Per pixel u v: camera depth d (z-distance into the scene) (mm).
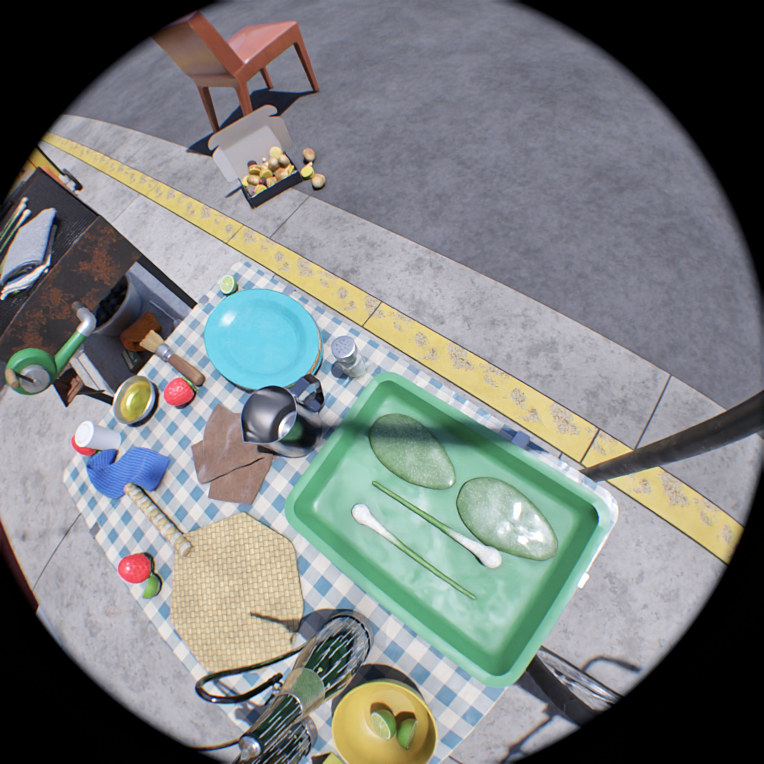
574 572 412
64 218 956
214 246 1945
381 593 451
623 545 1062
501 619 441
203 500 591
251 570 526
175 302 1549
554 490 470
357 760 376
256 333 663
